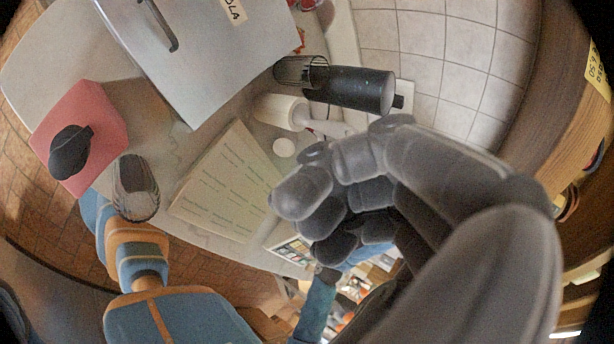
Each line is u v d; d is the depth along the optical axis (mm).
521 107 199
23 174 292
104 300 680
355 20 344
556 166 82
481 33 182
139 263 459
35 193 378
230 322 412
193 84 209
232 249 474
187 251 1391
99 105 98
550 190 101
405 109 456
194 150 307
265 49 263
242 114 353
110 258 451
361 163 58
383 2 269
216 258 1681
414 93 407
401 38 315
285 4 245
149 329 254
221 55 219
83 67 120
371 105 345
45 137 62
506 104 237
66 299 388
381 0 267
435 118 417
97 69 138
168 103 215
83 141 68
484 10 142
